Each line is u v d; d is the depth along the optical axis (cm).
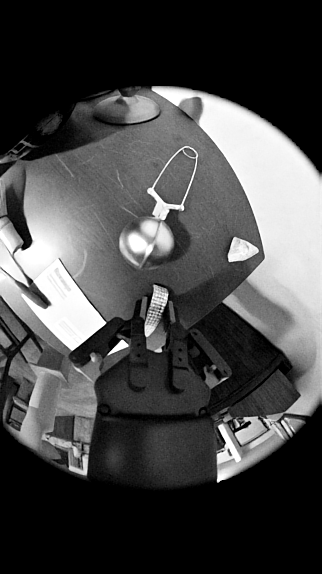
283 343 25.4
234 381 32.2
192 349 12.1
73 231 11.5
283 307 21.0
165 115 6.3
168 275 15.9
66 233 11.4
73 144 6.6
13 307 12.4
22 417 68.6
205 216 13.8
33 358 101.9
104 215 11.7
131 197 11.5
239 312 51.1
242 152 8.1
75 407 173.2
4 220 6.4
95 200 10.8
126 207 11.9
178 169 10.8
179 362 8.2
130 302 16.3
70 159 7.6
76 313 15.1
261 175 8.9
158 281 16.0
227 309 58.0
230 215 14.3
